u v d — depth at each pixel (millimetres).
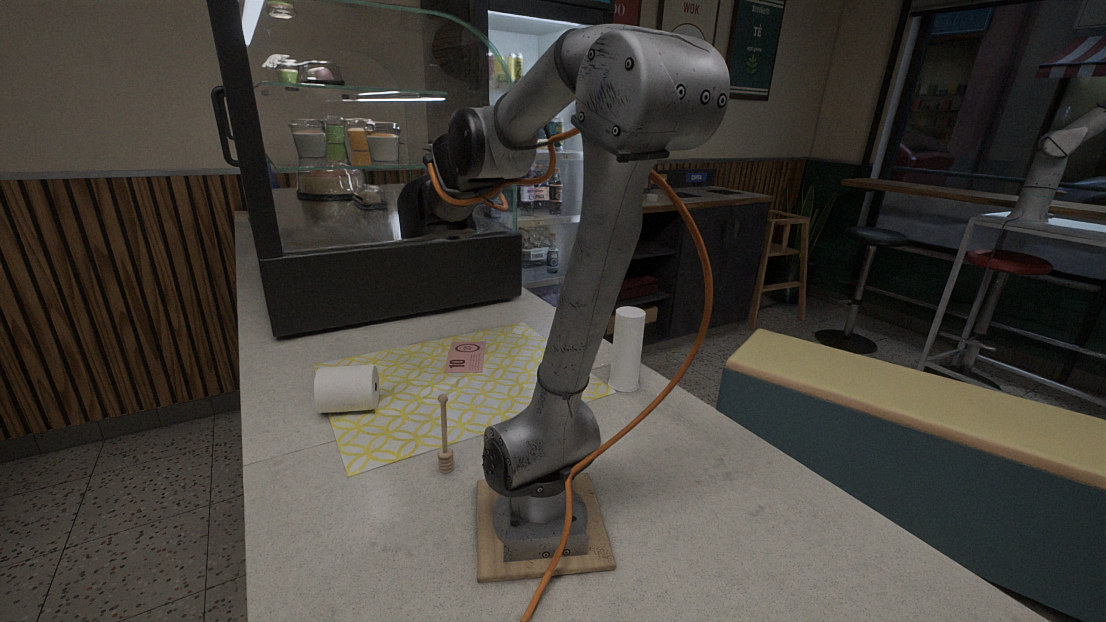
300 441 678
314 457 648
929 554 535
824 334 3425
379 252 993
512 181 520
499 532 520
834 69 3746
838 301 3194
